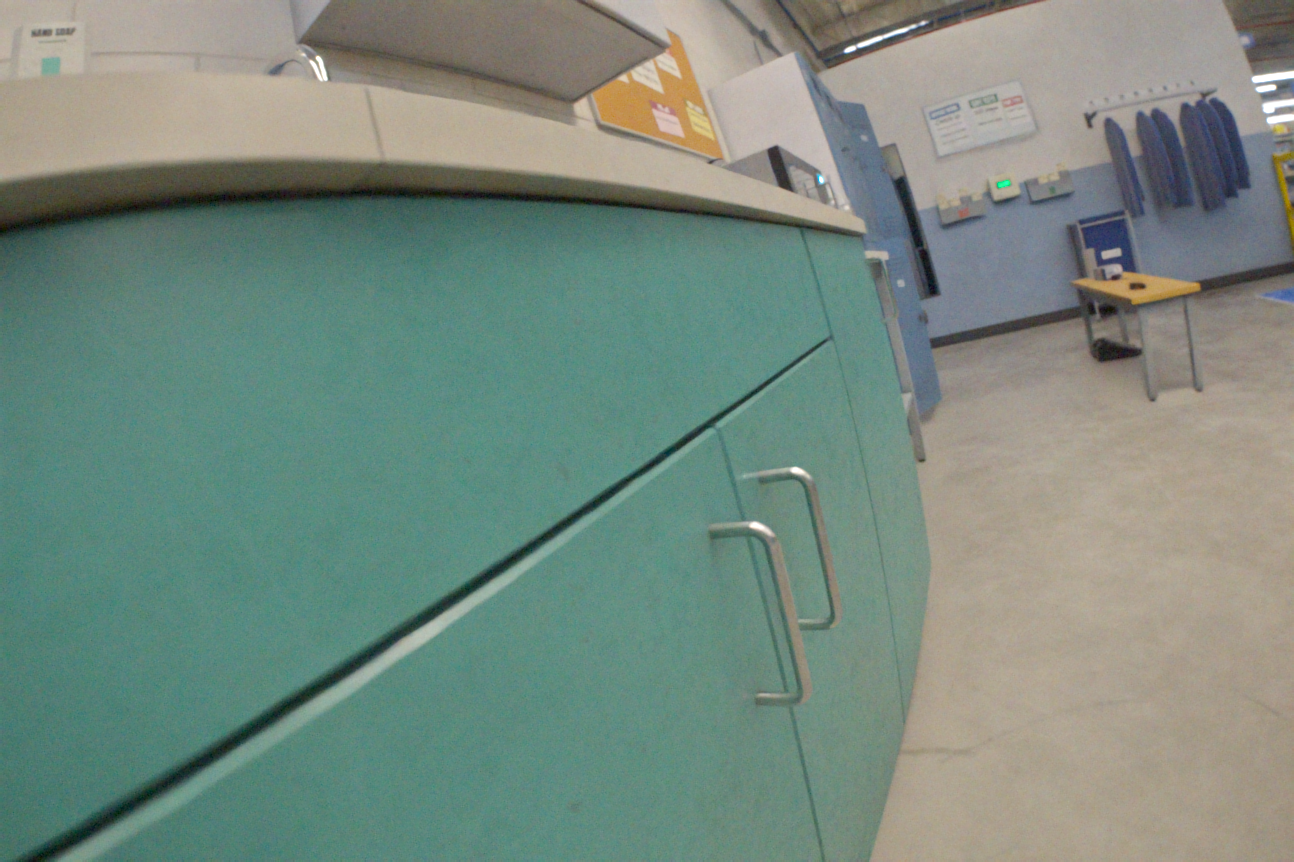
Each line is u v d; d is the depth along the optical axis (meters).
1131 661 0.738
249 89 0.129
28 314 0.090
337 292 0.168
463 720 0.175
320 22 0.697
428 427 0.190
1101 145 3.287
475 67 1.035
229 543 0.128
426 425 0.190
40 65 0.339
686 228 0.390
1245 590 0.689
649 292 0.330
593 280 0.286
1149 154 2.908
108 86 0.093
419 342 0.193
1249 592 0.677
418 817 0.151
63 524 0.093
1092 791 0.553
